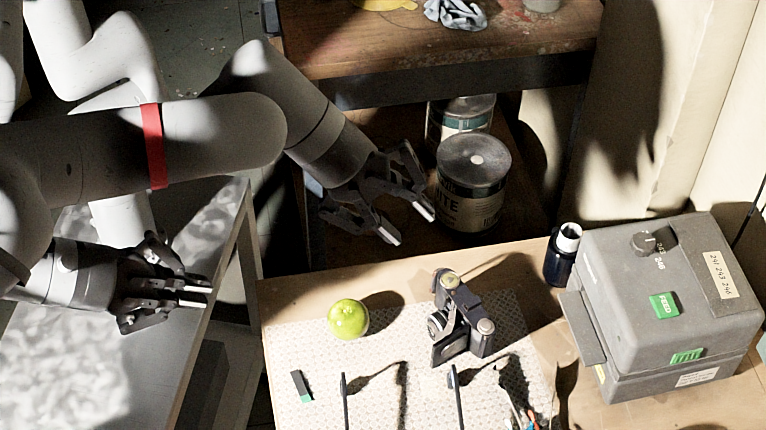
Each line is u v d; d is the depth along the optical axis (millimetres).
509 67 1660
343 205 2150
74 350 1329
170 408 1272
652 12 1328
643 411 1156
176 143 794
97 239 1477
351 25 1589
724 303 1079
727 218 1345
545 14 1631
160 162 792
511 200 2190
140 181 802
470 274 1303
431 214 1057
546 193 2212
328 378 1181
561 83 1719
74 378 1296
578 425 1142
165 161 794
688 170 1408
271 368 1188
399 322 1244
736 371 1198
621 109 1504
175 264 979
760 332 1242
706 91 1276
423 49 1548
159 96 1263
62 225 1495
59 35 1140
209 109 811
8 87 944
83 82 1184
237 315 2206
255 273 1737
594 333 1158
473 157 2020
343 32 1574
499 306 1266
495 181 1972
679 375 1131
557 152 2090
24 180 707
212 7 3050
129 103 1248
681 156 1378
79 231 1487
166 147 792
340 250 2072
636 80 1427
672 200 1460
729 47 1216
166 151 793
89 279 912
